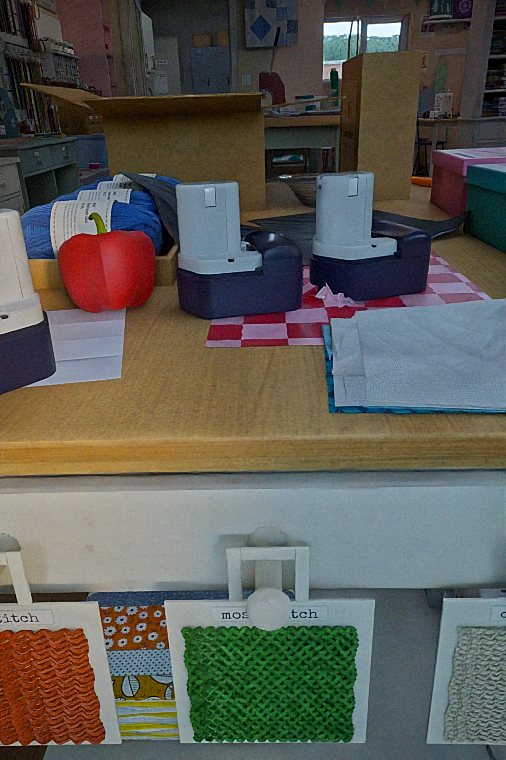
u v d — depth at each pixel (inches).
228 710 15.16
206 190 18.89
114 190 27.83
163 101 34.27
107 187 30.86
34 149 137.09
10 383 14.94
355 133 42.45
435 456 13.03
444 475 13.78
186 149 39.32
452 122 283.40
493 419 12.94
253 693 14.71
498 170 27.50
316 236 21.05
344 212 20.38
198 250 19.54
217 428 12.96
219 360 16.51
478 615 13.72
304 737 15.47
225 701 14.88
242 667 14.60
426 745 27.99
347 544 14.15
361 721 15.33
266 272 19.35
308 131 113.32
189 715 15.36
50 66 191.01
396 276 20.98
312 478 13.83
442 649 14.20
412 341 16.42
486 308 17.58
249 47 223.76
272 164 216.62
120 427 13.15
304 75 227.26
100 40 211.08
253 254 19.52
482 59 223.18
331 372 15.19
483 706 14.89
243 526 13.99
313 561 14.39
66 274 19.71
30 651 14.40
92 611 13.90
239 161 39.57
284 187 52.36
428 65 367.61
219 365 16.18
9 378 14.88
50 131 184.33
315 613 13.78
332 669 14.41
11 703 15.03
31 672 14.61
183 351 17.22
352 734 15.32
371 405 13.39
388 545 14.14
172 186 31.93
